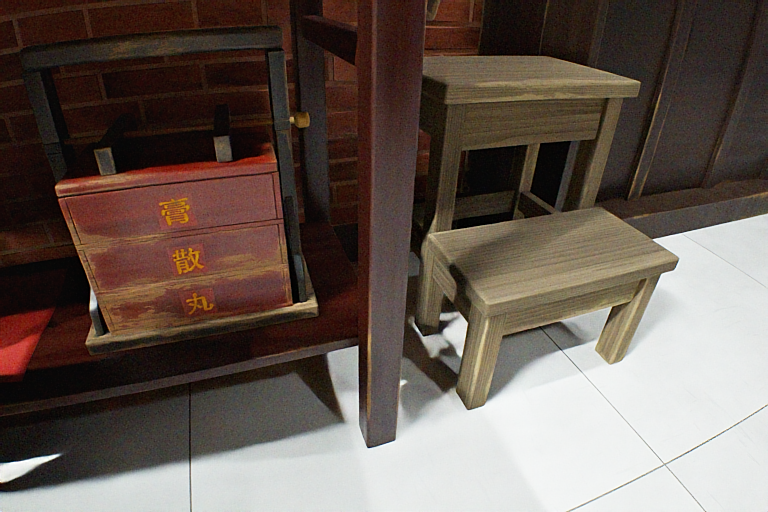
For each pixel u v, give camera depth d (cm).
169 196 40.8
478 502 49.9
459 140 56.2
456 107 53.6
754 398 61.5
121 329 46.8
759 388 63.1
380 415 52.8
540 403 62.5
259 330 51.3
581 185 69.1
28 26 54.2
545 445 56.5
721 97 98.6
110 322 45.9
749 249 101.0
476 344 55.5
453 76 54.8
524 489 51.2
